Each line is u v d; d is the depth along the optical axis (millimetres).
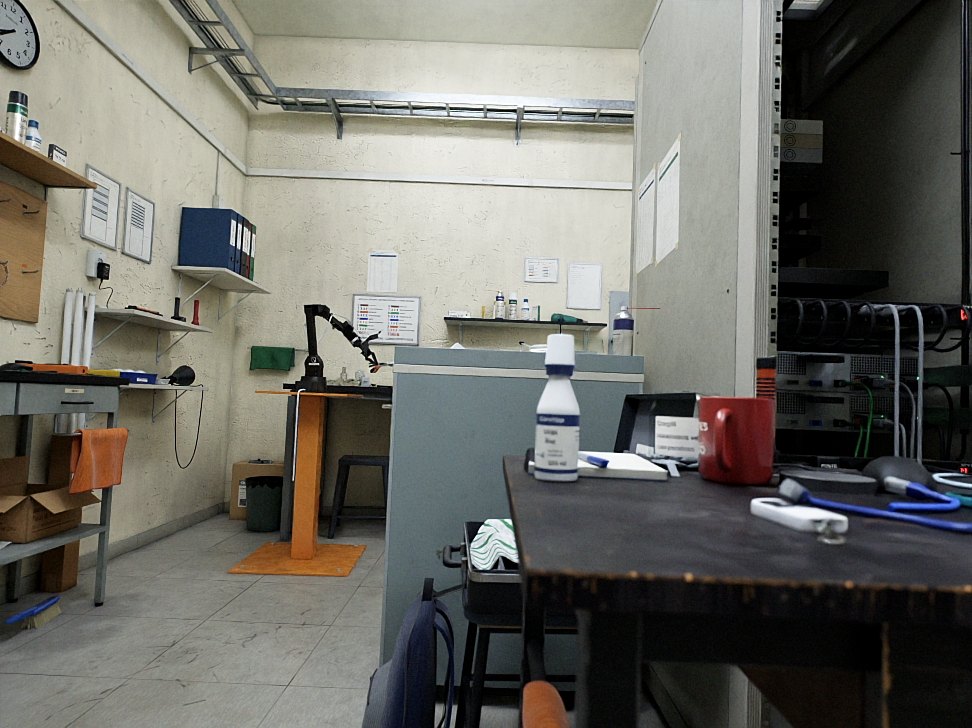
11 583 2223
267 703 1577
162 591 2410
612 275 4104
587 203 4130
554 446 594
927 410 1327
